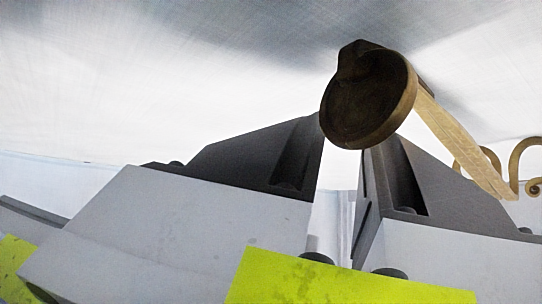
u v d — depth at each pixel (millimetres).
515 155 197
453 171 79
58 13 83
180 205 55
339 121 86
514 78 113
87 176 411
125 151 309
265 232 51
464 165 156
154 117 186
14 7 78
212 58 111
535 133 186
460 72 112
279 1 79
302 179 77
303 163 84
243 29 92
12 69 120
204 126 203
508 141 210
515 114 154
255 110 166
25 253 51
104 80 132
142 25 91
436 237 52
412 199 72
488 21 80
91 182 411
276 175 76
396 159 89
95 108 172
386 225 54
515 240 54
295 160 86
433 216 60
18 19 84
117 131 225
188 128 209
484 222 59
